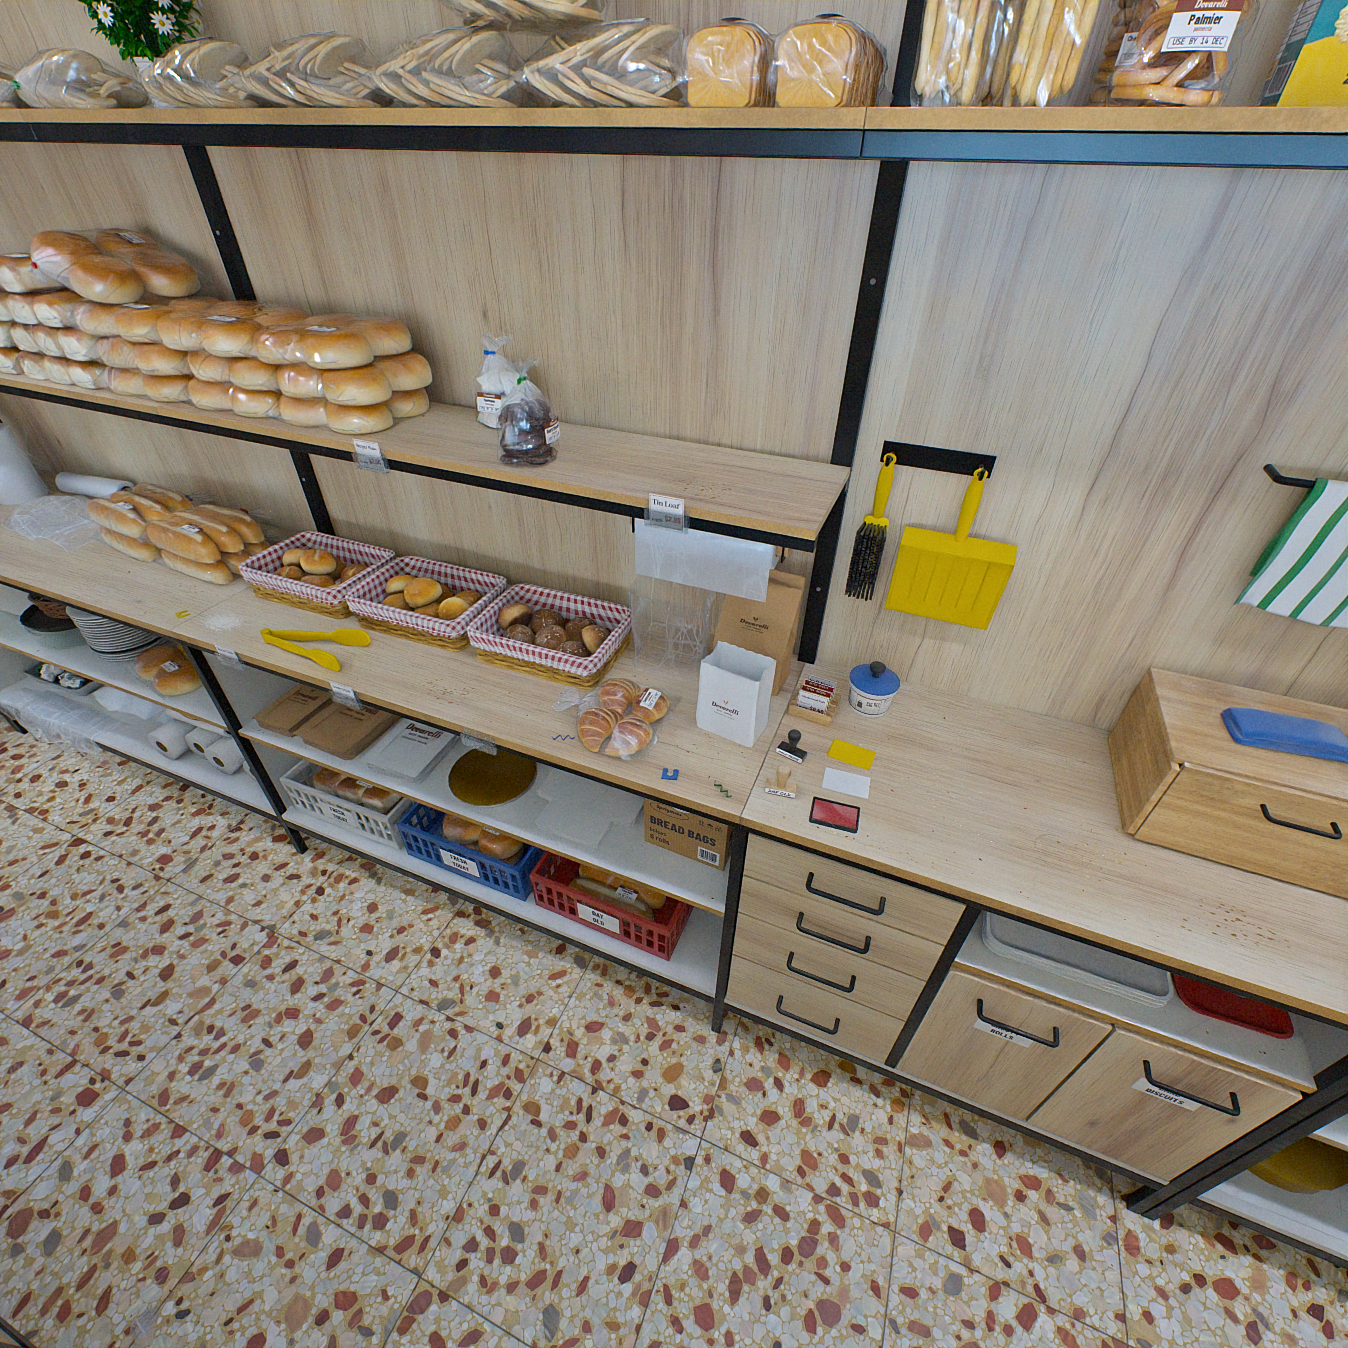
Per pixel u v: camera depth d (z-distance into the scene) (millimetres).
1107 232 925
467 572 1657
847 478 1217
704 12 955
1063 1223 1428
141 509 1818
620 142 818
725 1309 1311
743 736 1284
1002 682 1386
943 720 1372
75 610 1949
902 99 908
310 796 1928
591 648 1452
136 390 1479
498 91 933
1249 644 1161
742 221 1086
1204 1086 1119
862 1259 1375
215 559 1695
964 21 673
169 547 1716
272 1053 1667
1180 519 1092
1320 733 1033
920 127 700
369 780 1671
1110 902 1037
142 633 2007
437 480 1664
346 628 1511
